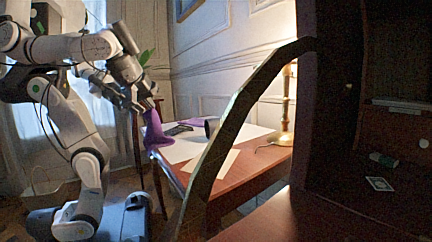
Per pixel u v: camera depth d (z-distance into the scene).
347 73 0.227
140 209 0.834
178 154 0.463
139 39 1.567
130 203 0.851
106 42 0.305
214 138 0.068
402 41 0.275
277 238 0.113
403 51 0.279
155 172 0.878
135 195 0.877
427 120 0.159
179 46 1.519
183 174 0.354
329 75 0.168
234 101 0.071
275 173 0.471
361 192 0.150
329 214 0.129
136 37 1.538
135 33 1.534
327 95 0.171
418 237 0.078
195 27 1.207
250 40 0.779
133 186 1.352
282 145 0.491
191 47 1.299
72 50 0.283
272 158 0.417
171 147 0.519
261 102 0.794
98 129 1.504
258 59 0.746
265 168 0.370
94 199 0.584
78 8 0.476
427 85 0.249
